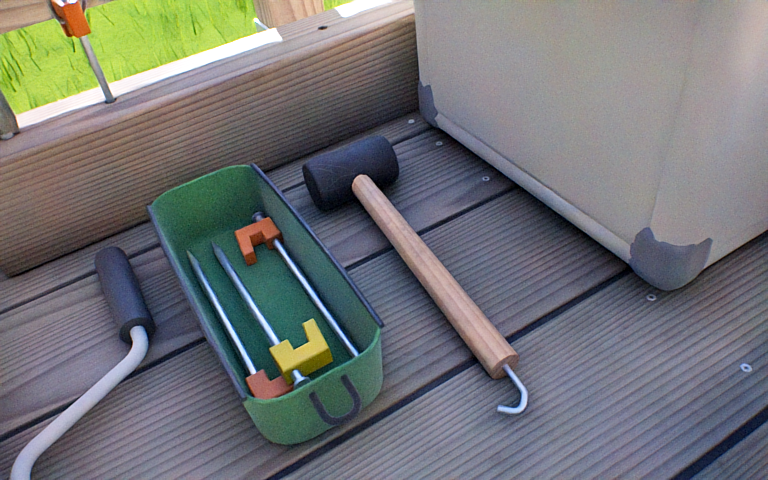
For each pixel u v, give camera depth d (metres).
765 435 0.412
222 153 0.665
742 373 0.449
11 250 0.604
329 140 0.727
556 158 0.532
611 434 0.425
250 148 0.679
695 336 0.477
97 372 0.518
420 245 0.542
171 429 0.468
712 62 0.367
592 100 0.465
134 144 0.610
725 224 0.467
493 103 0.581
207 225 0.625
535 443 0.427
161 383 0.501
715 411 0.429
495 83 0.565
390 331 0.514
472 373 0.475
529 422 0.439
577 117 0.488
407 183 0.664
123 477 0.443
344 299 0.492
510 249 0.570
